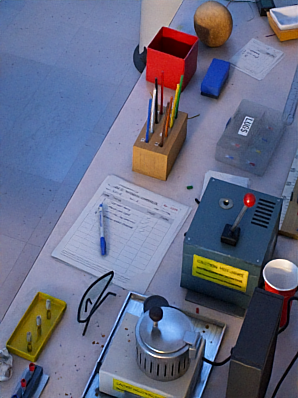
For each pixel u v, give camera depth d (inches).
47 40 169.43
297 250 87.83
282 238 88.82
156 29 159.50
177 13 114.29
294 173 94.42
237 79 105.64
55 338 79.49
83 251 86.36
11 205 139.98
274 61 108.22
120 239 87.65
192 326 74.40
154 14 158.34
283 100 103.42
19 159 147.07
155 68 103.24
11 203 140.27
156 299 80.57
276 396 76.40
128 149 96.56
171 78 103.01
